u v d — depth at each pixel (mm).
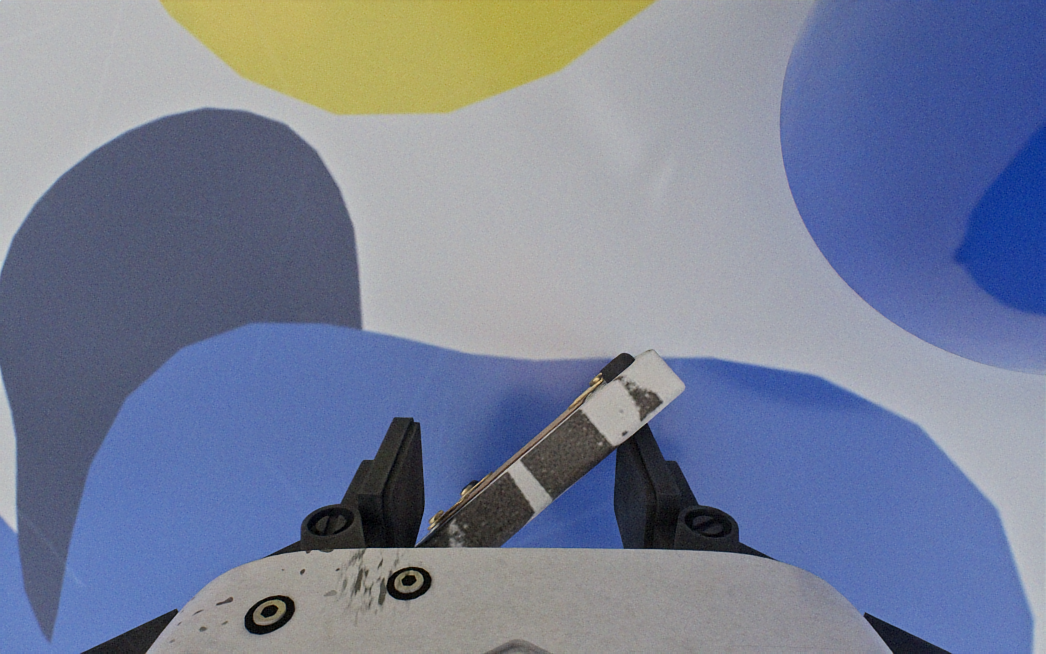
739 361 239
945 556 223
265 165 278
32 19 304
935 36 128
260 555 264
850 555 228
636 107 253
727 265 243
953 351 223
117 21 296
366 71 273
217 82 285
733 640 70
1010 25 108
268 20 283
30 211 295
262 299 273
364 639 70
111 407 280
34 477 284
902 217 171
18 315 292
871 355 232
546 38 262
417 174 266
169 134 287
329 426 263
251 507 266
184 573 269
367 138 271
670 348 244
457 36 268
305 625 72
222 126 283
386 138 270
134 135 290
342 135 273
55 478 282
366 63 274
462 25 268
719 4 251
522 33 263
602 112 255
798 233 240
